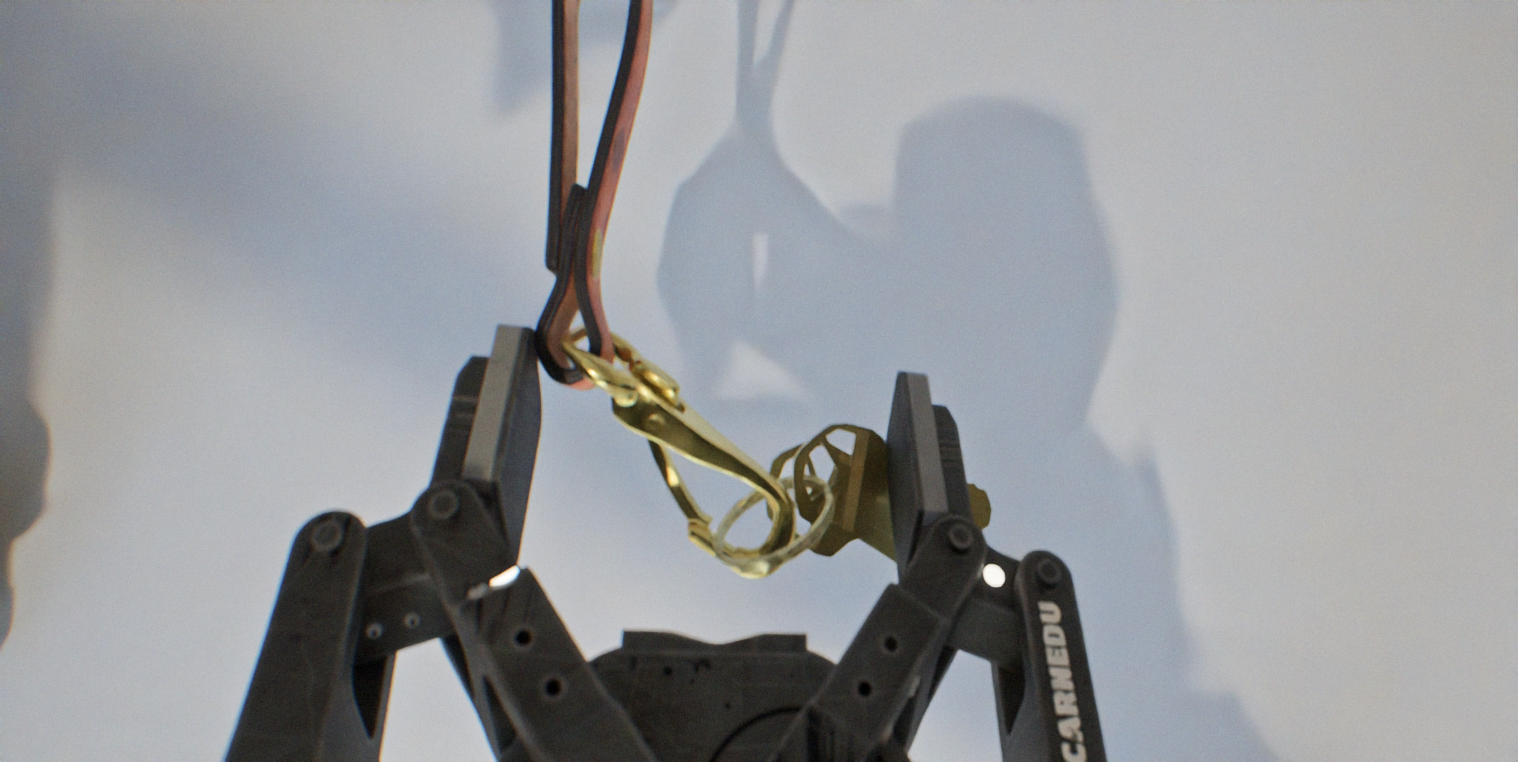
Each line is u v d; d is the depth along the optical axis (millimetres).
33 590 270
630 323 304
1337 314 366
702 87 306
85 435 270
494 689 142
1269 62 354
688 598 313
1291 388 362
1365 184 366
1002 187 332
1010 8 329
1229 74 350
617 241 302
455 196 289
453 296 291
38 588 270
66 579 271
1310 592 368
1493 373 385
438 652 295
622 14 299
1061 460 342
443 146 287
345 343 283
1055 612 173
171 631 276
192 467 275
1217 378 355
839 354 321
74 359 269
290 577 133
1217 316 354
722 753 140
